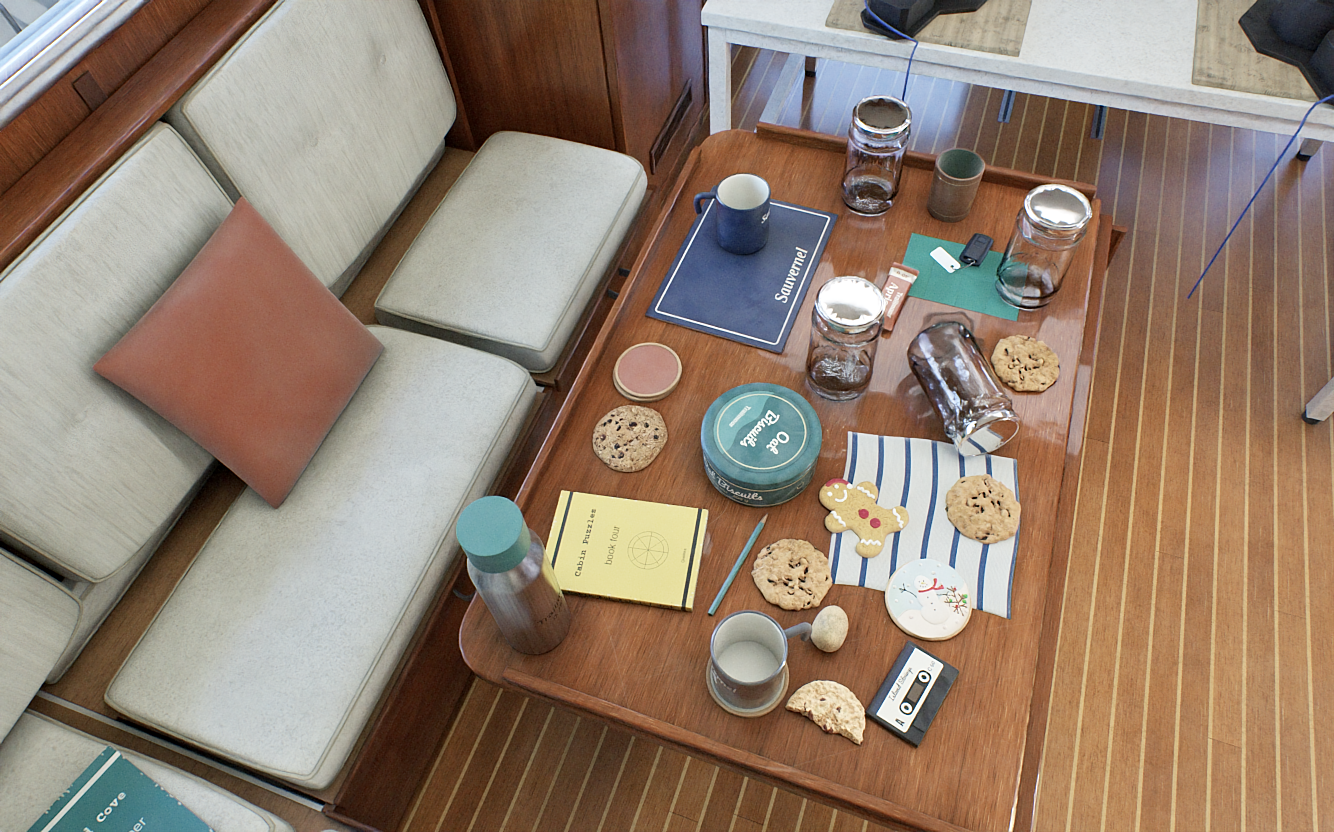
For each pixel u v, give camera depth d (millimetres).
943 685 986
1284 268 2243
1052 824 1574
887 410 1203
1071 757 1633
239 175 1467
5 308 1147
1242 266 2253
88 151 1268
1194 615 1767
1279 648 1725
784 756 965
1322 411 1951
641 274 1346
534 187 1857
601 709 976
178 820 1209
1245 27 1523
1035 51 1548
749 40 1689
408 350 1641
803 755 965
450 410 1562
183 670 1326
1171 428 2004
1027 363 1215
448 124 1939
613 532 1108
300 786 1329
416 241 1819
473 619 1068
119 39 1333
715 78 1784
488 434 1553
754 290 1324
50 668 1309
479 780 1660
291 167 1542
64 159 1261
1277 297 2193
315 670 1319
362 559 1408
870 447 1171
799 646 1031
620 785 1644
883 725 973
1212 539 1854
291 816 1320
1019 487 1130
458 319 1677
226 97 1405
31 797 1237
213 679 1314
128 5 1330
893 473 1149
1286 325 2146
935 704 975
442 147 2088
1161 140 2520
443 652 1553
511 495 1665
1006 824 918
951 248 1357
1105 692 1694
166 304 1295
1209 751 1628
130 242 1283
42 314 1185
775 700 994
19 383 1178
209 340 1316
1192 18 1576
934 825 897
